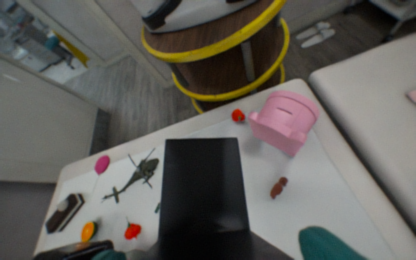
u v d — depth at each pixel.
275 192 0.359
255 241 0.108
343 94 0.411
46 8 1.832
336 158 0.360
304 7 1.289
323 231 0.069
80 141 1.522
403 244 0.279
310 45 1.328
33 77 1.363
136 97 1.939
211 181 0.160
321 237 0.066
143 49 1.339
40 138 1.250
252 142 0.447
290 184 0.371
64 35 2.070
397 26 1.025
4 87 1.174
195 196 0.153
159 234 0.137
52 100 1.428
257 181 0.400
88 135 1.619
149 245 0.433
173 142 0.175
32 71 1.412
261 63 0.608
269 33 0.658
